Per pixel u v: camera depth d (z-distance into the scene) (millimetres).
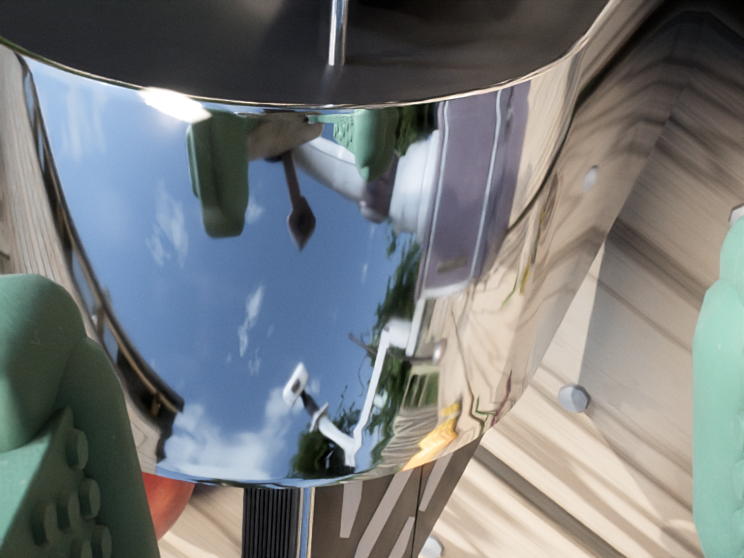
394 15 160
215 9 157
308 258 144
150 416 157
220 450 158
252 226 142
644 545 366
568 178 170
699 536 103
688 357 334
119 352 154
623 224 323
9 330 91
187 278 146
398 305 151
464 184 147
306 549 182
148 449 159
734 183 308
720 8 294
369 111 137
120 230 145
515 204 155
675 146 309
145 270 146
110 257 147
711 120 303
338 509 207
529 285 167
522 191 155
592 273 333
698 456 100
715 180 309
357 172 140
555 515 380
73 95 139
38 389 91
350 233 144
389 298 150
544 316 181
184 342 150
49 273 154
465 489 381
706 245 318
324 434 158
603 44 169
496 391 171
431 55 150
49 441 90
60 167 145
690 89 301
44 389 92
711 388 95
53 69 139
